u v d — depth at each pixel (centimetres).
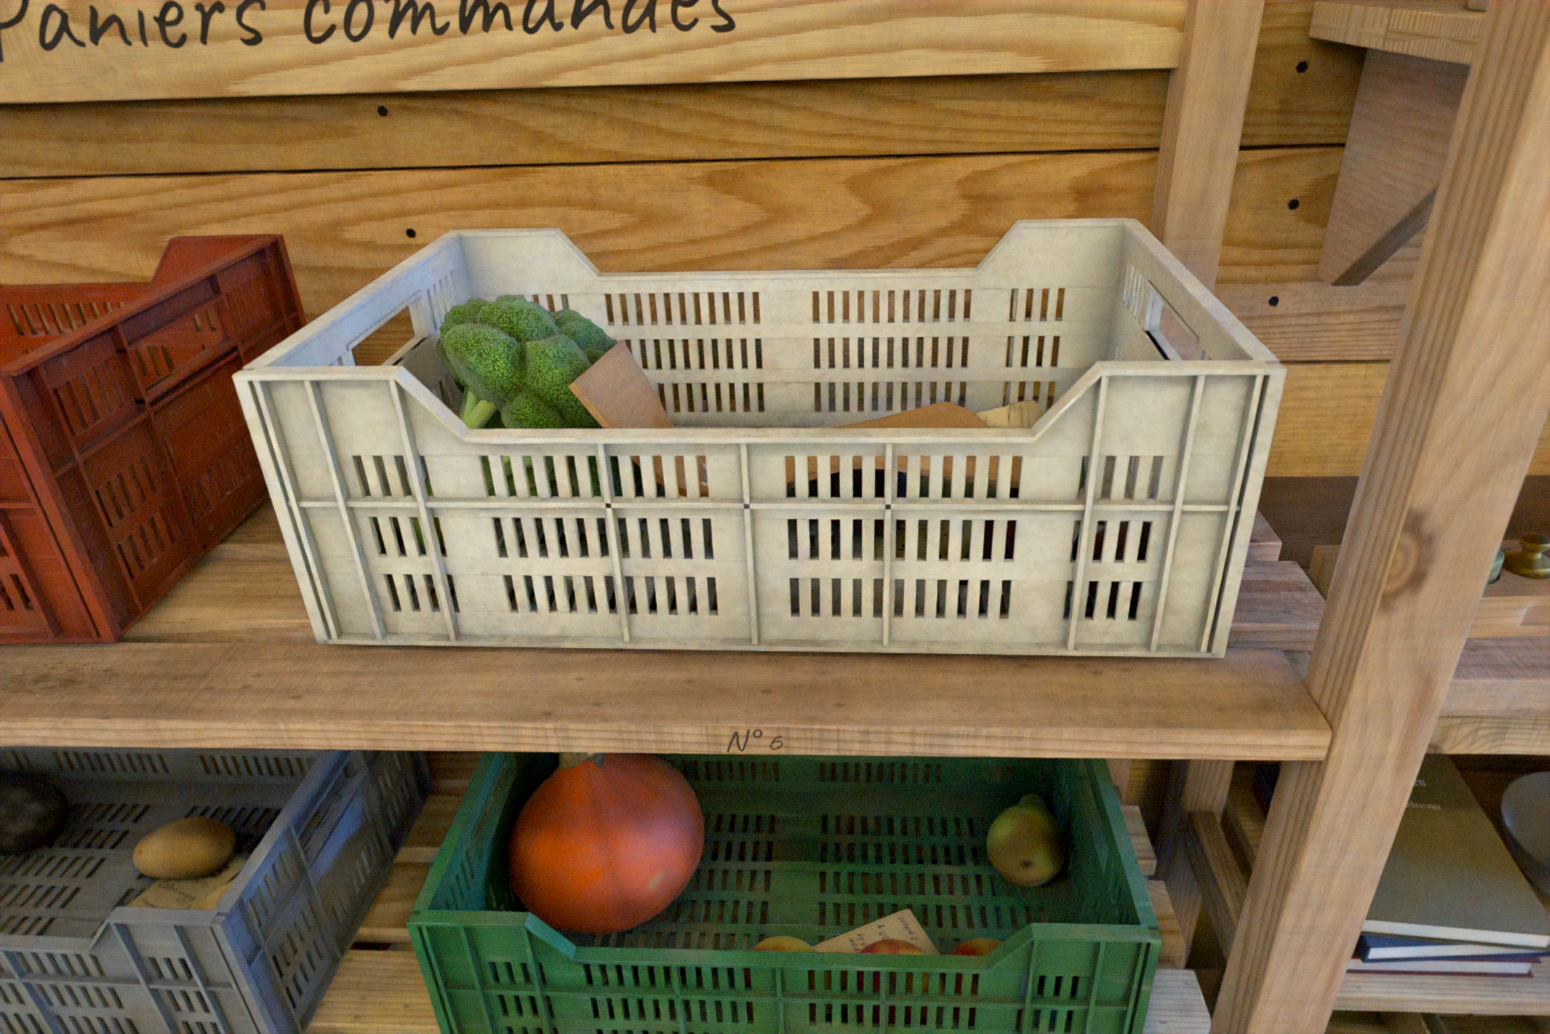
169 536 68.0
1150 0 71.1
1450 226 40.1
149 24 75.3
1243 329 50.5
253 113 80.7
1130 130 77.9
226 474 70.3
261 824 98.1
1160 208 77.5
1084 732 50.5
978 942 77.6
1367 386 86.7
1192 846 103.3
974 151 79.3
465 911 69.0
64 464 55.1
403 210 83.8
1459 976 84.4
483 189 82.6
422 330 69.5
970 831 96.1
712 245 83.9
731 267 84.7
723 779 99.4
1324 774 51.0
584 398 53.5
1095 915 79.0
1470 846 88.7
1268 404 46.7
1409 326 43.1
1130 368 46.4
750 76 74.9
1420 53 59.1
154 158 82.9
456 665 56.7
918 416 74.5
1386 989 83.6
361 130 80.9
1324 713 50.9
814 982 75.3
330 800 100.6
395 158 81.8
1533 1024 105.6
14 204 85.3
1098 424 47.8
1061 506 50.2
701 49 74.2
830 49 73.7
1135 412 48.1
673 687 54.3
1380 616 46.0
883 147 79.5
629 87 78.3
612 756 84.3
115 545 58.5
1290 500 86.6
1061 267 72.9
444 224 84.2
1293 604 59.2
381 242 85.2
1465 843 89.1
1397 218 69.7
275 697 54.7
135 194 84.4
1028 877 86.2
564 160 81.2
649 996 71.1
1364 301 83.3
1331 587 50.1
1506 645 68.1
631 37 74.0
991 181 80.2
